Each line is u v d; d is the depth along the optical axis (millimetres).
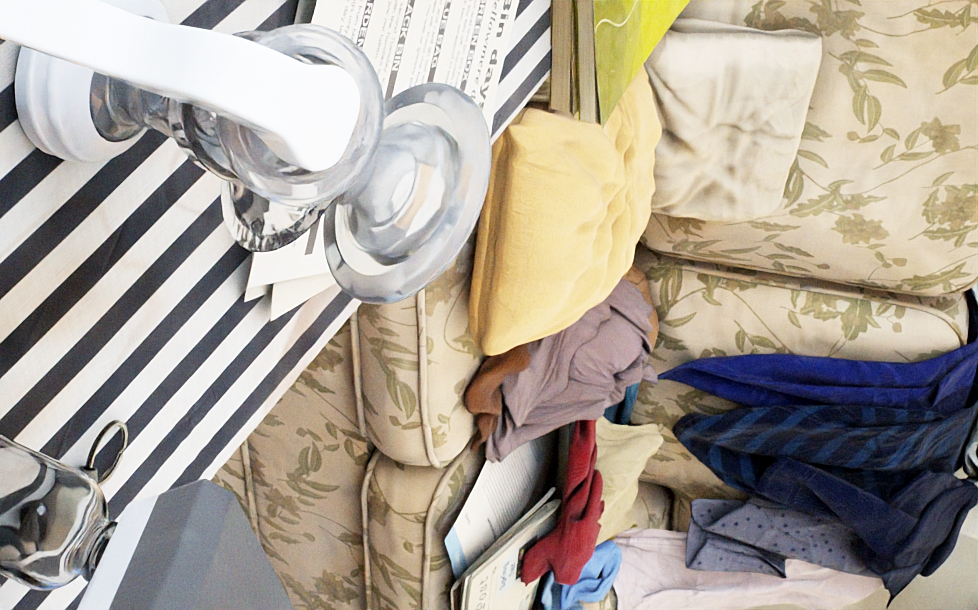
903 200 2005
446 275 1730
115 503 655
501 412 1961
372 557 2066
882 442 2224
